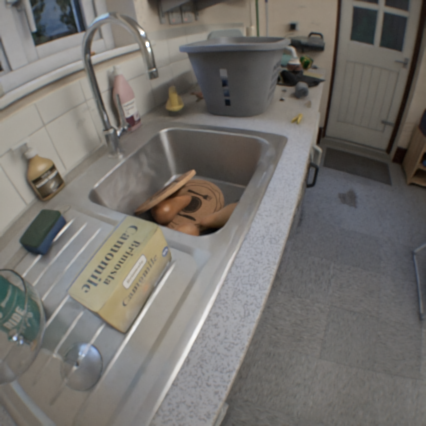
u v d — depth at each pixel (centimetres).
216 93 66.4
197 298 30.4
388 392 76.3
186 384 22.7
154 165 69.8
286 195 43.5
